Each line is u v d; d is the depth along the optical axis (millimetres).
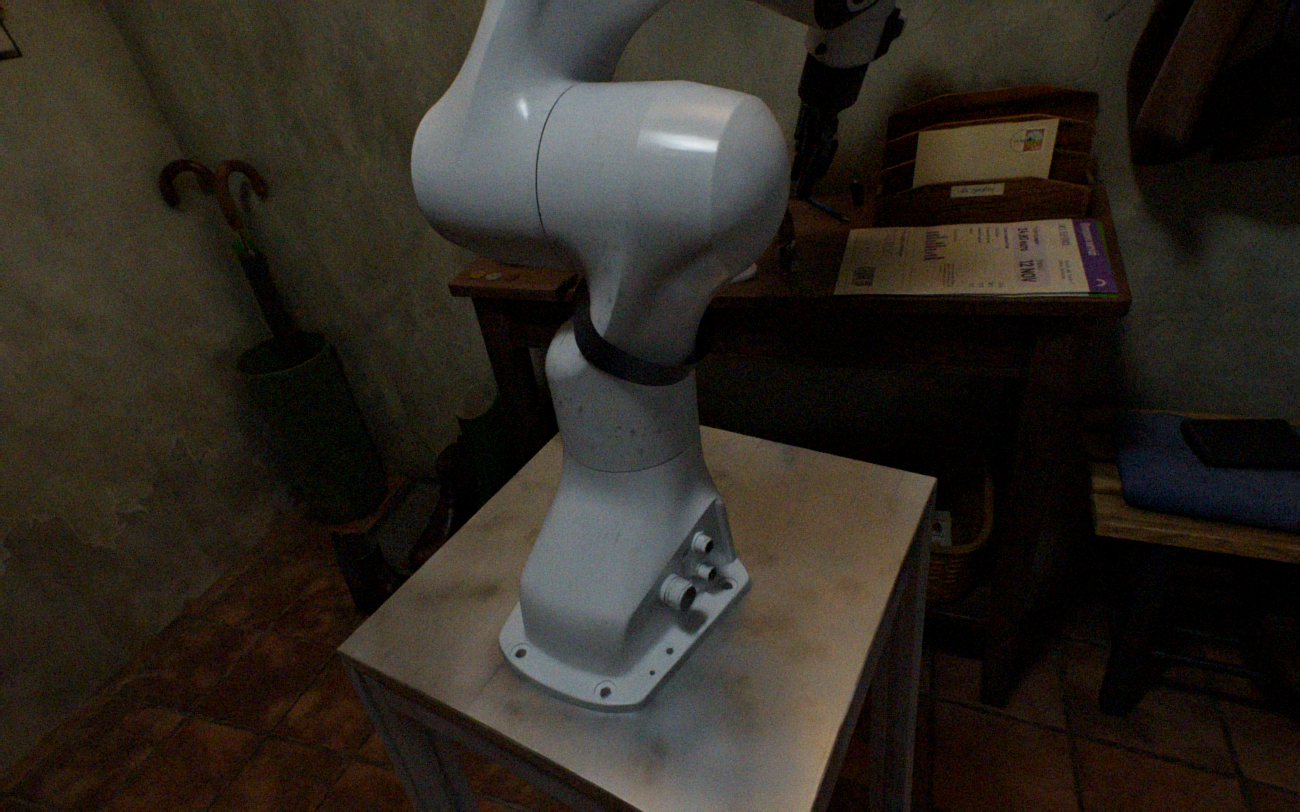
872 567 628
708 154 393
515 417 1382
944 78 1153
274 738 1541
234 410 1930
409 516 2022
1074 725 1341
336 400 1893
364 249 1741
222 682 1675
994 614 1253
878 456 1499
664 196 403
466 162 463
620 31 474
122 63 1648
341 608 1792
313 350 1955
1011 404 1322
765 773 502
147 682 1711
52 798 1527
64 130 1559
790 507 698
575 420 537
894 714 862
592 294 472
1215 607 1322
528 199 446
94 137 1606
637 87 428
